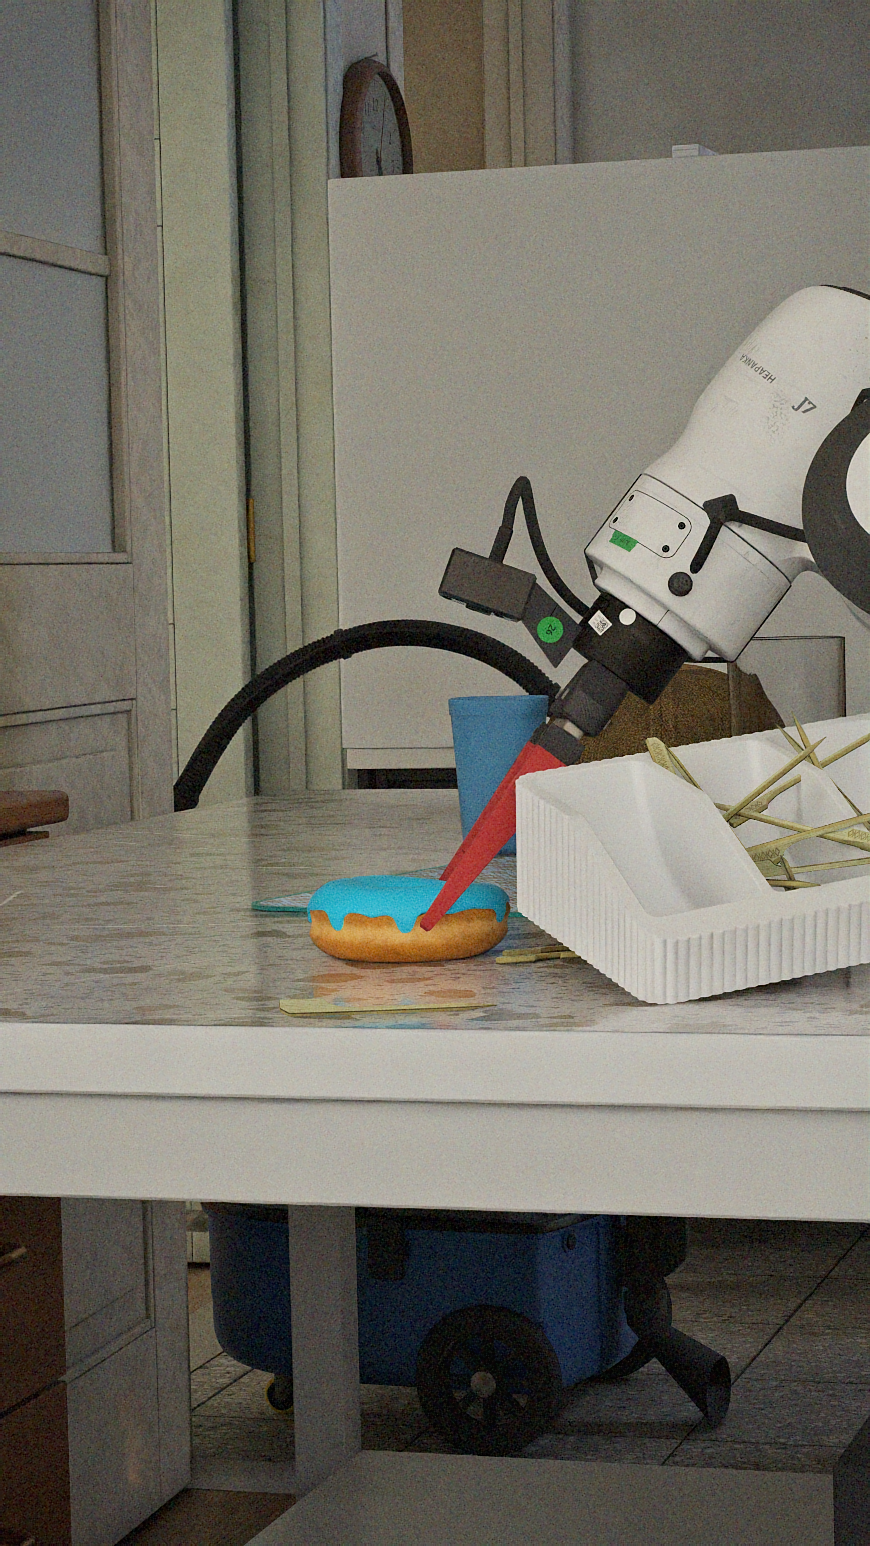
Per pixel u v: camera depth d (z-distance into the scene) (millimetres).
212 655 4846
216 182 4802
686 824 1501
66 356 3427
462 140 6323
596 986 1493
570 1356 3858
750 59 6062
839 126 6025
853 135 6019
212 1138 1409
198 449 4833
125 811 3550
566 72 6117
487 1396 3805
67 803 2681
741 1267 4824
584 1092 1351
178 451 4840
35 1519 2640
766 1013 1389
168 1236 3646
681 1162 1352
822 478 1512
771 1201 1343
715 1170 1348
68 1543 2702
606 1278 3929
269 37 4816
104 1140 1423
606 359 4447
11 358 3284
